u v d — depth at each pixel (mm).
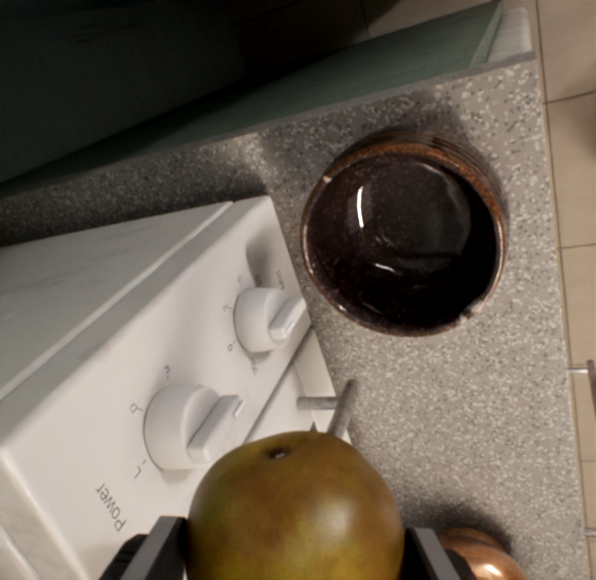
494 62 342
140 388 249
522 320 388
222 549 126
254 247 358
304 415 403
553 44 1067
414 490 510
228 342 319
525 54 333
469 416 446
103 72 863
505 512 485
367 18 1153
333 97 431
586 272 1265
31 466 195
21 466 192
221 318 315
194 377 287
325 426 436
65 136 781
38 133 739
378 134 299
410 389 452
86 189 462
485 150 339
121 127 888
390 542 132
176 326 277
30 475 195
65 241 446
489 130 332
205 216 380
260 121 434
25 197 490
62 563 211
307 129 371
